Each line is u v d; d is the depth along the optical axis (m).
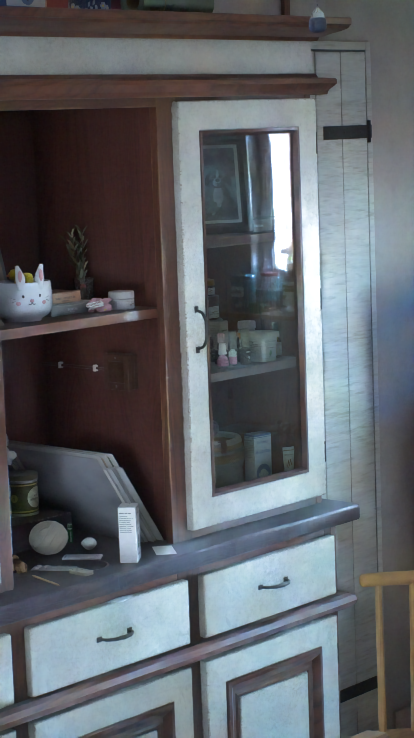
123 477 3.768
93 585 3.542
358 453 4.964
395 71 5.001
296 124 4.010
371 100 4.929
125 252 3.843
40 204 4.003
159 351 3.784
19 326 3.514
